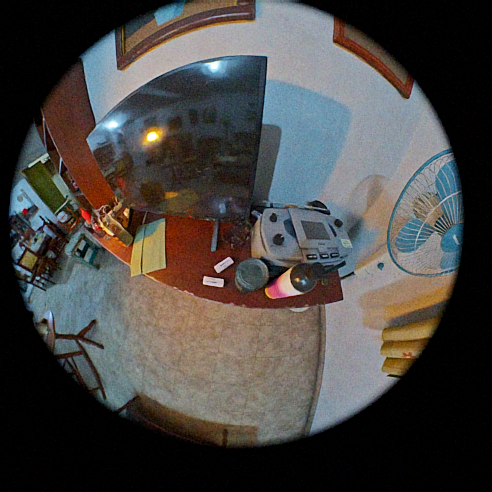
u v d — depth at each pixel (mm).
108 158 192
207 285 276
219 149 191
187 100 112
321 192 440
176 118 139
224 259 336
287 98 196
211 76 79
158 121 139
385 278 197
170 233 395
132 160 210
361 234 453
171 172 243
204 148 192
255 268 215
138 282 754
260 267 216
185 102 115
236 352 457
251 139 168
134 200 354
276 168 413
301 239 235
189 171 238
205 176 245
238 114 134
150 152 196
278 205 561
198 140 178
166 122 143
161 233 388
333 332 368
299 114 228
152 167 231
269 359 396
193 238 386
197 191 283
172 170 238
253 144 175
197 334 543
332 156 299
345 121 175
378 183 267
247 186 250
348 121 168
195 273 298
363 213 437
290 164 385
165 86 81
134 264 278
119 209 496
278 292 185
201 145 187
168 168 233
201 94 106
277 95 196
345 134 211
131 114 109
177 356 369
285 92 180
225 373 315
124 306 536
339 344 252
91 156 243
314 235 241
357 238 485
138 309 570
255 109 123
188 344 468
